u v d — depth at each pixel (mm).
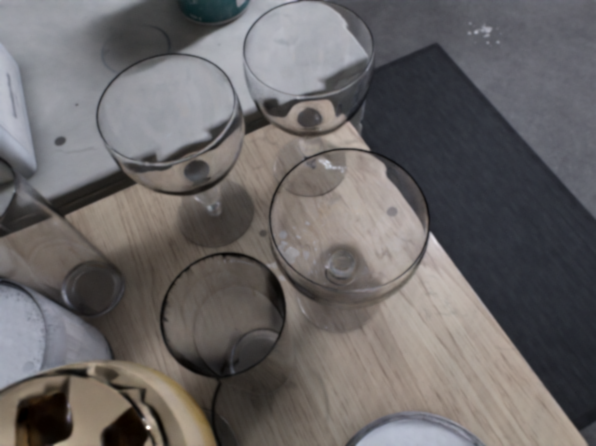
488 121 1489
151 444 171
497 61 1604
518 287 1244
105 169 455
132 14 551
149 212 409
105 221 406
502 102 1526
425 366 342
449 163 1425
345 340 352
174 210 409
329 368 344
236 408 334
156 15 548
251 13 544
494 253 1289
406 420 227
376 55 1641
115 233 401
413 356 345
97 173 453
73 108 491
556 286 1241
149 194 417
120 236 399
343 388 337
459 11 1719
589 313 1206
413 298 365
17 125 444
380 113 1521
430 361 343
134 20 546
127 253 392
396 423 227
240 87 494
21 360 249
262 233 395
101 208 412
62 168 457
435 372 340
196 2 507
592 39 1629
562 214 1332
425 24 1698
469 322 355
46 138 474
